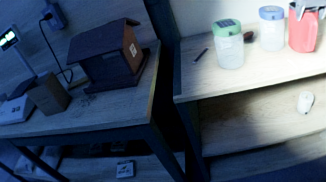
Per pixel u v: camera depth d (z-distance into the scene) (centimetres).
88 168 114.1
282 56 50.9
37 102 60.6
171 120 124.4
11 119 69.2
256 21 72.7
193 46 72.7
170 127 120.9
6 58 94.4
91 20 78.2
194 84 54.9
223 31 46.7
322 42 48.7
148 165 103.6
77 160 122.5
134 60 63.9
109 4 73.1
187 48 73.0
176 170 71.3
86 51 57.6
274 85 87.3
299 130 63.8
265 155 92.3
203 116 89.2
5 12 73.6
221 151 71.7
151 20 80.3
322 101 68.0
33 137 67.4
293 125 66.7
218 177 93.5
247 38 63.3
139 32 81.5
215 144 75.2
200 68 60.0
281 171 90.8
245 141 70.9
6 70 101.3
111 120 51.4
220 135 77.7
